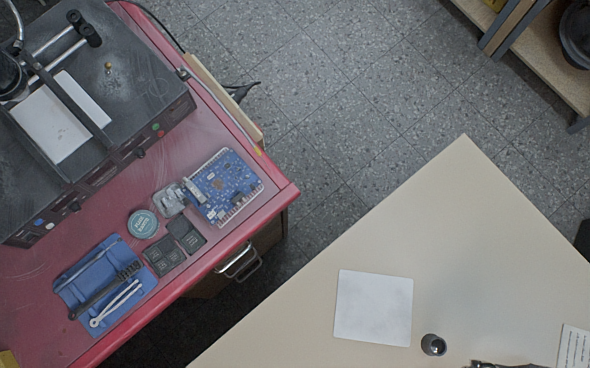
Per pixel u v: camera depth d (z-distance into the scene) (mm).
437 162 970
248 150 951
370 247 924
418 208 945
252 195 929
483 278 915
